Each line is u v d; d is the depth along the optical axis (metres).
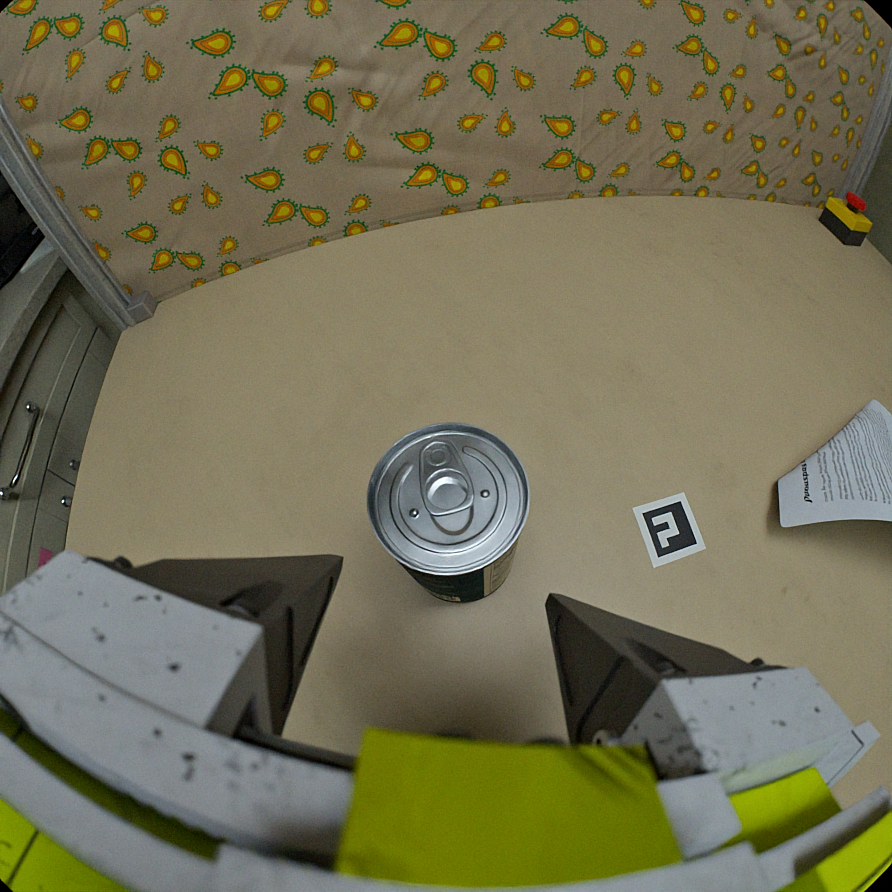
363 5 0.216
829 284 0.345
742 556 0.224
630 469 0.266
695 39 0.241
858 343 0.296
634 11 0.224
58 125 0.201
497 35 0.259
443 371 0.324
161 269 0.404
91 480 0.316
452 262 0.393
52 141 0.211
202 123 0.276
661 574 0.229
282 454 0.303
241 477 0.297
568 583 0.235
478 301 0.360
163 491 0.299
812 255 0.374
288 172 0.354
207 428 0.325
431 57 0.275
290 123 0.307
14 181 0.204
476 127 0.350
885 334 0.299
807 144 0.339
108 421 0.351
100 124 0.227
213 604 0.058
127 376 0.380
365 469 0.289
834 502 0.186
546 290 0.359
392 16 0.231
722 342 0.311
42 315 0.481
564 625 0.103
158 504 0.294
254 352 0.363
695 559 0.229
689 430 0.274
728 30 0.219
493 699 0.207
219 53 0.220
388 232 0.436
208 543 0.273
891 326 0.304
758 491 0.243
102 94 0.201
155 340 0.403
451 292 0.370
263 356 0.358
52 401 0.505
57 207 0.268
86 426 0.590
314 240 0.438
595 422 0.287
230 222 0.385
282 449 0.305
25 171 0.204
